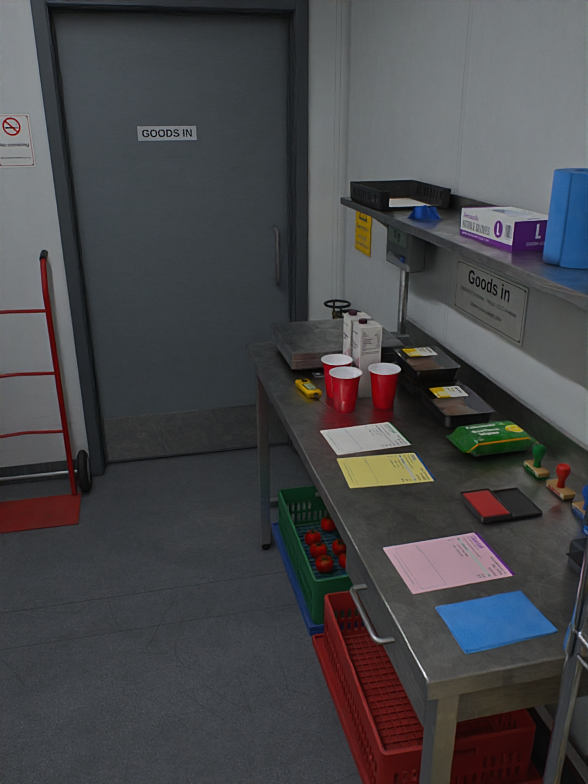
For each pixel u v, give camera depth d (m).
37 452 3.413
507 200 1.889
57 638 2.437
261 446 2.730
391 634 1.312
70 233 3.060
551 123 1.664
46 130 2.902
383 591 1.271
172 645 2.403
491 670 1.093
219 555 2.886
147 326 3.412
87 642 2.418
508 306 1.923
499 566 1.337
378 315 2.991
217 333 3.506
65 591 2.675
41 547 2.944
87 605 2.599
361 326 2.053
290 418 1.982
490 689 1.189
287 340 2.391
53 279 3.129
